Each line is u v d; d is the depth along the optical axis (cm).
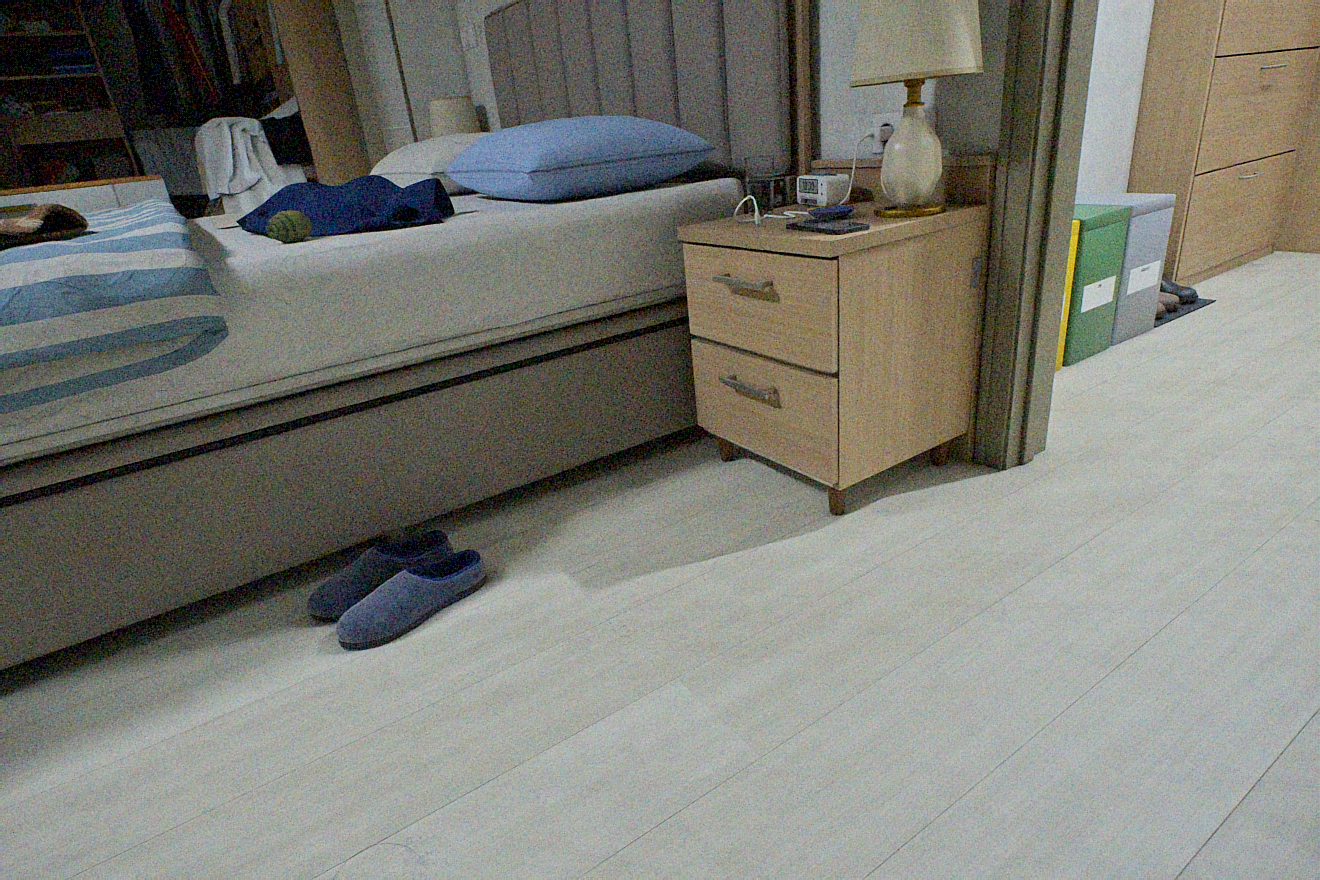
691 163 174.9
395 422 143.1
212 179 381.0
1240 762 87.2
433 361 148.5
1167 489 145.6
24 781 103.9
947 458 167.4
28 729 113.8
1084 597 117.8
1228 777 85.6
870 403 140.1
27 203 310.0
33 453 114.9
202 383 123.7
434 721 106.7
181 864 88.8
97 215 200.7
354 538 145.1
